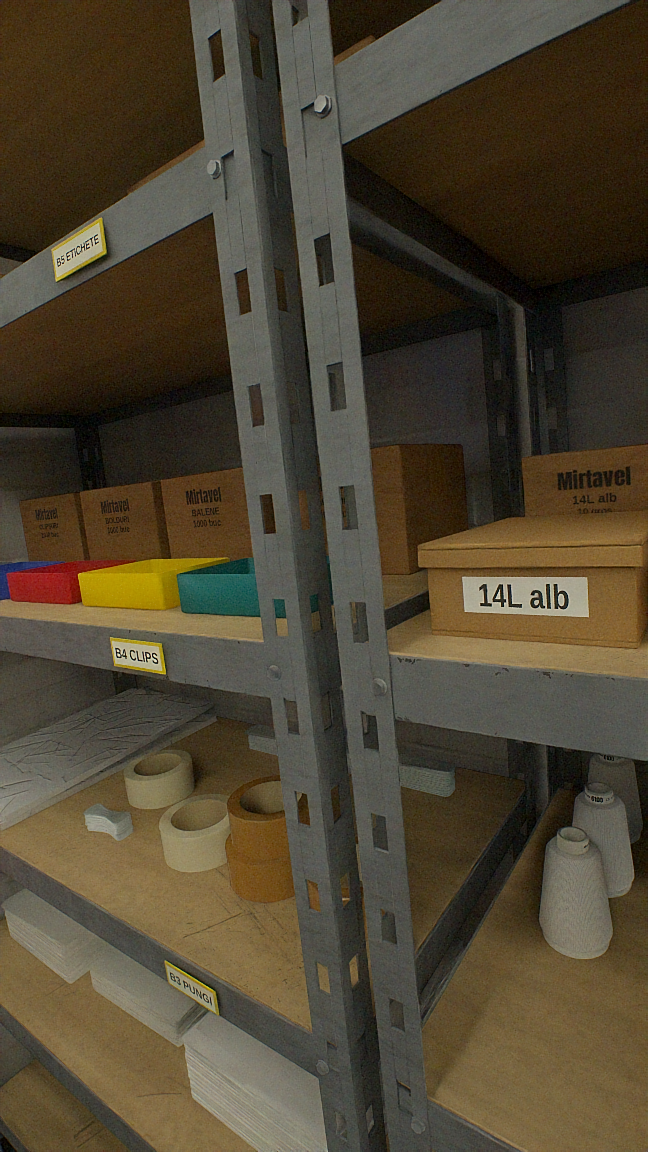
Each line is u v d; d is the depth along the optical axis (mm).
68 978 996
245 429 407
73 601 714
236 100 364
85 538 1067
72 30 668
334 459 368
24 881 790
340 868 447
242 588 528
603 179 459
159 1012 870
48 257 512
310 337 362
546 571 352
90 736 1118
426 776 853
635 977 506
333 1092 478
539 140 395
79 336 734
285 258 394
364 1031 479
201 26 369
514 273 666
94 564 850
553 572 349
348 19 698
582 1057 441
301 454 408
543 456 556
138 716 1190
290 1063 714
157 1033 883
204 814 809
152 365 929
